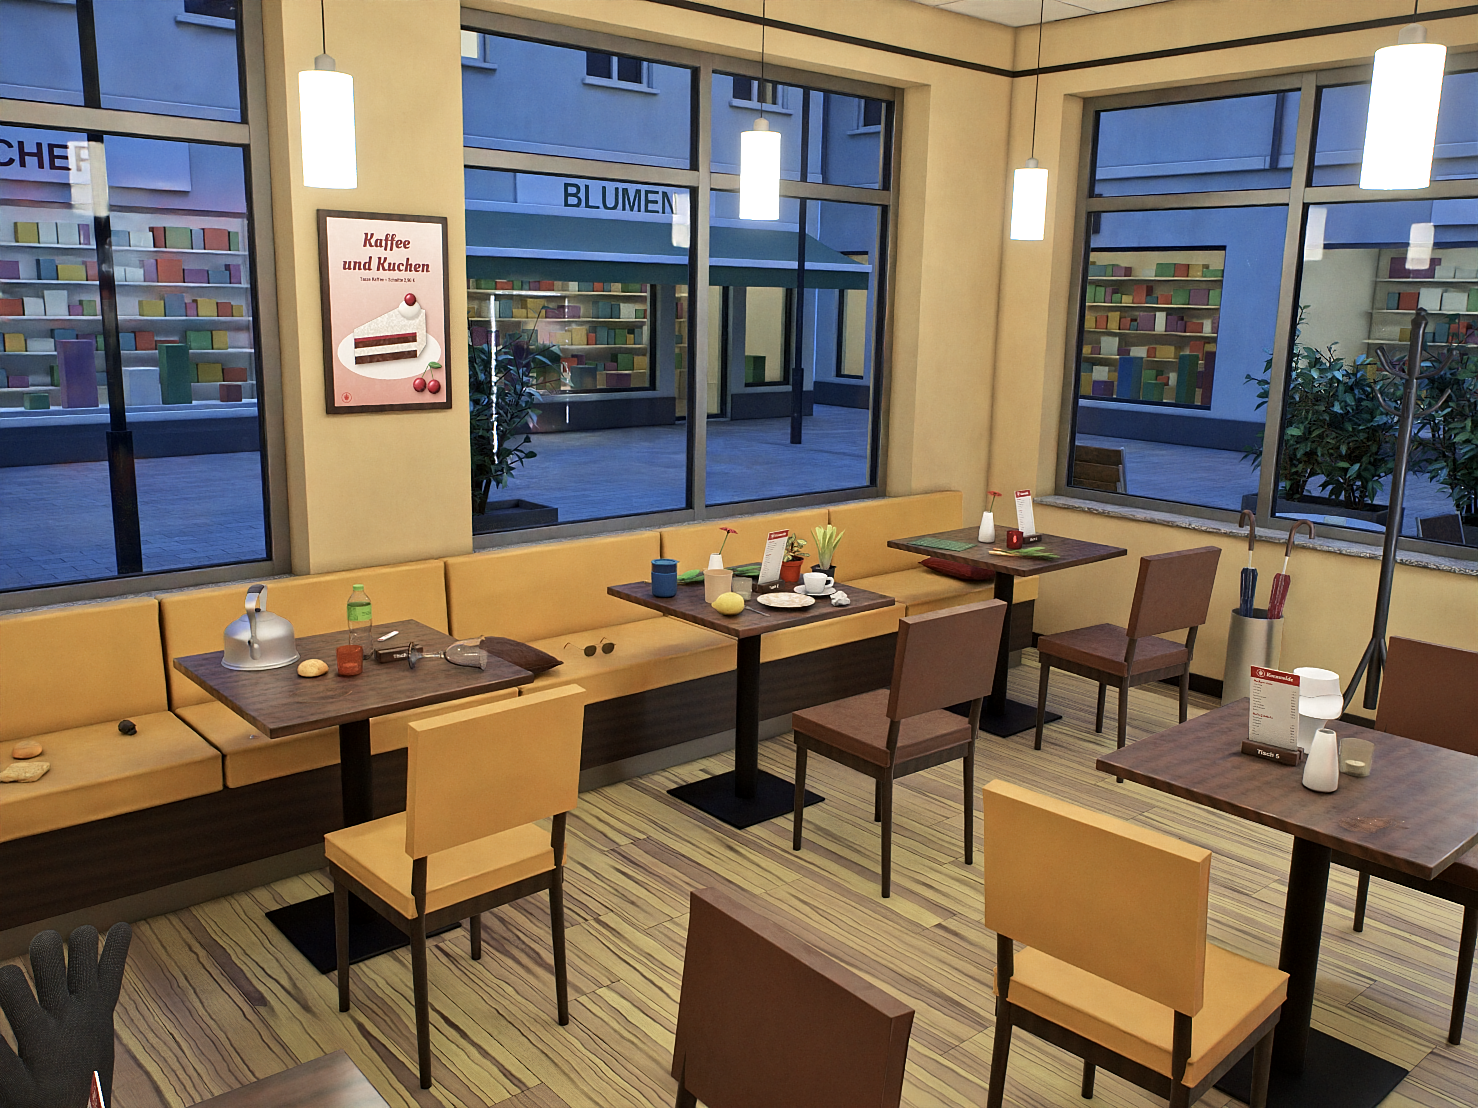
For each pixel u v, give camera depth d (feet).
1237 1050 7.560
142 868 11.105
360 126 13.101
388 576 13.849
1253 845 13.404
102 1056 4.421
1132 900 6.960
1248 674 17.154
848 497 19.760
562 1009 9.806
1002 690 17.209
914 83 18.577
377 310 13.488
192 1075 9.116
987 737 16.530
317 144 9.804
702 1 15.692
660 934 11.269
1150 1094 9.143
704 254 17.049
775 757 15.645
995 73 19.544
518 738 8.889
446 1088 9.032
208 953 10.780
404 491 14.130
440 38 13.515
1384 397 25.088
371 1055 9.400
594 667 14.121
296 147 12.704
